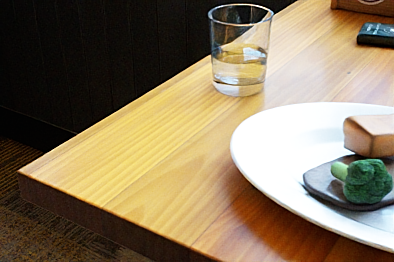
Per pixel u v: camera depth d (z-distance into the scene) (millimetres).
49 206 526
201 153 556
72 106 1853
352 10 940
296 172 510
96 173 528
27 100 1982
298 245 435
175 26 1474
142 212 474
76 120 1870
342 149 544
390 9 902
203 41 1439
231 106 646
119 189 504
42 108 1951
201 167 534
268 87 690
